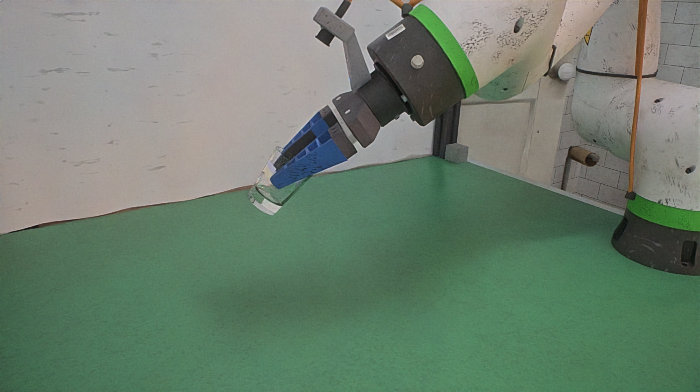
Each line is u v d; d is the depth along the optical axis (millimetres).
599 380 565
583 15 630
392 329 636
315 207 982
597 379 567
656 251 803
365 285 729
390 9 1140
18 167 823
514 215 983
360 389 538
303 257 797
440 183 1134
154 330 616
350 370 564
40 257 766
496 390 545
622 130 846
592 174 2438
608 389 553
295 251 815
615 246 865
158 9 870
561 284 752
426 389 542
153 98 910
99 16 828
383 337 621
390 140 1244
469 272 774
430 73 511
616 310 695
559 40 632
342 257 802
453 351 601
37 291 683
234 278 732
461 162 1281
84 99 844
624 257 840
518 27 509
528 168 1768
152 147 934
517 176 1208
